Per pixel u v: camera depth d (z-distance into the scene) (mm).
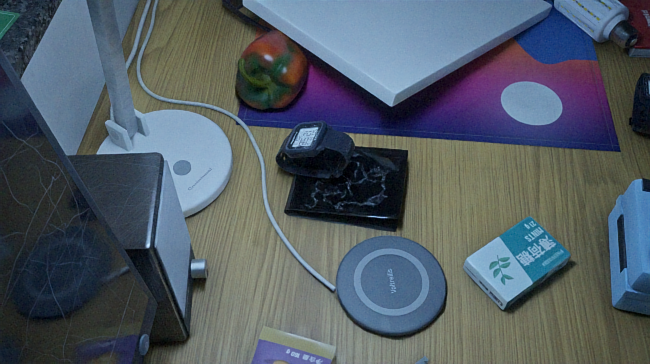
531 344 552
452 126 701
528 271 572
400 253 593
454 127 700
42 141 290
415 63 660
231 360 540
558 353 547
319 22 688
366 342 551
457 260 601
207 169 636
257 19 808
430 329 559
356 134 694
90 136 688
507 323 563
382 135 694
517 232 596
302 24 680
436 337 555
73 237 320
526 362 542
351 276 579
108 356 362
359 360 542
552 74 753
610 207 640
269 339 537
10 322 268
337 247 608
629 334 558
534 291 583
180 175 631
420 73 648
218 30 794
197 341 550
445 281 578
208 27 798
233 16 811
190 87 734
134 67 753
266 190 645
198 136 662
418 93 731
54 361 304
